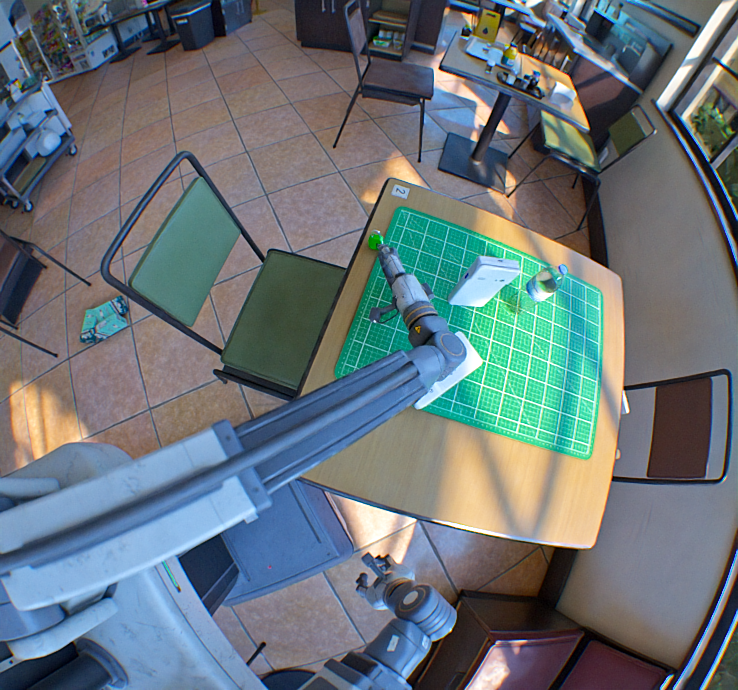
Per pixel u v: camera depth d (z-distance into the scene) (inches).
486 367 23.21
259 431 10.77
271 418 11.23
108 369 49.02
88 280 54.46
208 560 27.01
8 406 44.08
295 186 63.50
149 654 7.56
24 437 42.69
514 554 42.72
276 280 35.52
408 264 25.65
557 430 21.85
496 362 23.38
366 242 26.25
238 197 62.05
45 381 47.00
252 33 96.05
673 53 21.79
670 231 36.59
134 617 8.22
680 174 32.47
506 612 32.53
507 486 20.52
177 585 10.49
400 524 44.26
